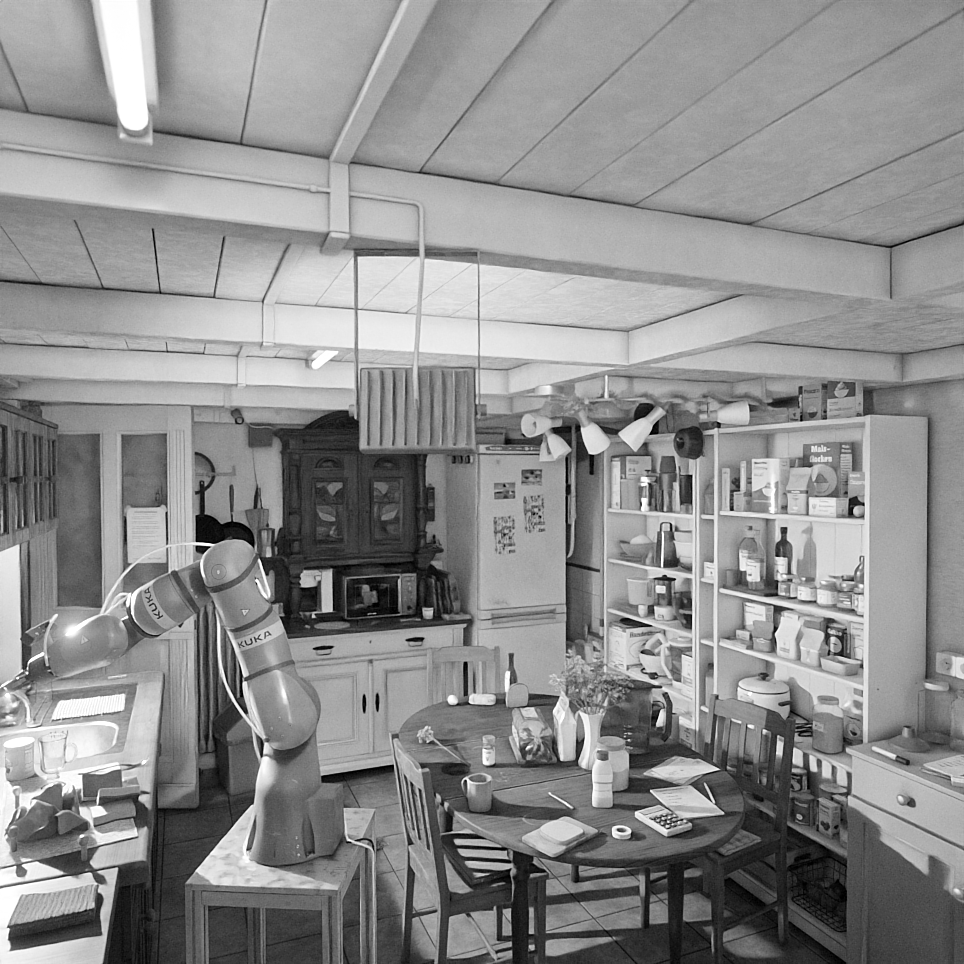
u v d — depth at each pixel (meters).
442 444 1.050
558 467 4.684
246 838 1.928
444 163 1.011
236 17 0.684
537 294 1.739
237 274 1.556
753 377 3.266
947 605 2.615
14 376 2.389
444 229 1.047
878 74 0.780
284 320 1.819
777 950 2.774
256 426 4.550
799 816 2.891
